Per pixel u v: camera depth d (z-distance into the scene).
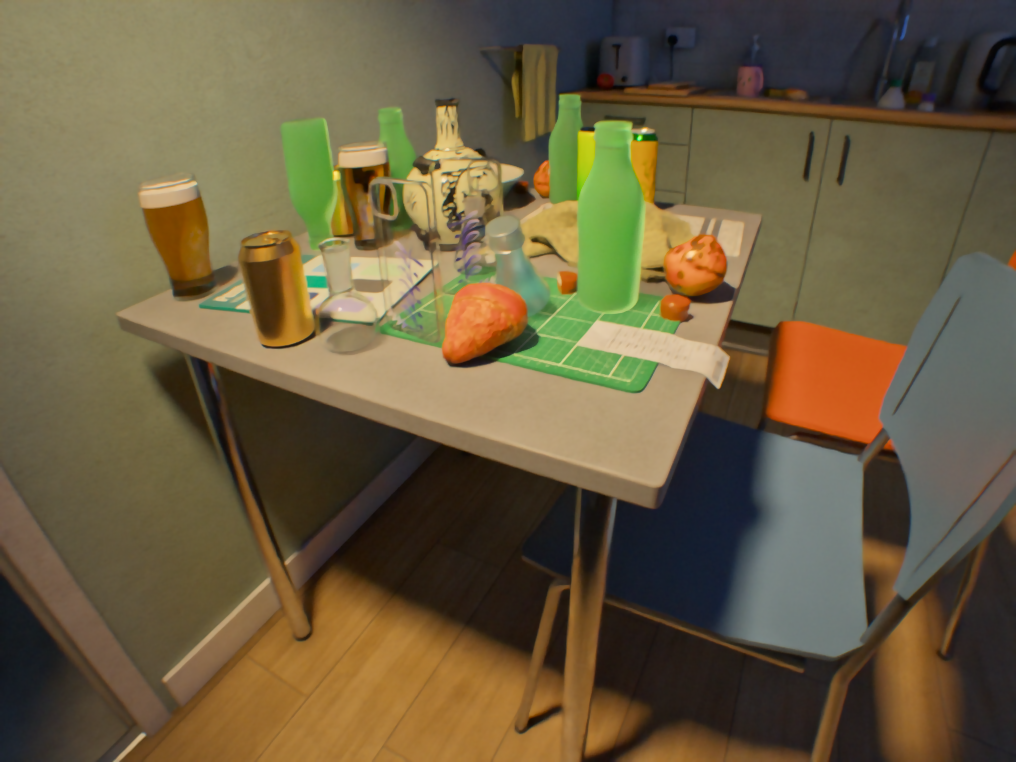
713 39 2.057
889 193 1.549
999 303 0.539
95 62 0.624
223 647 0.995
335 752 0.868
